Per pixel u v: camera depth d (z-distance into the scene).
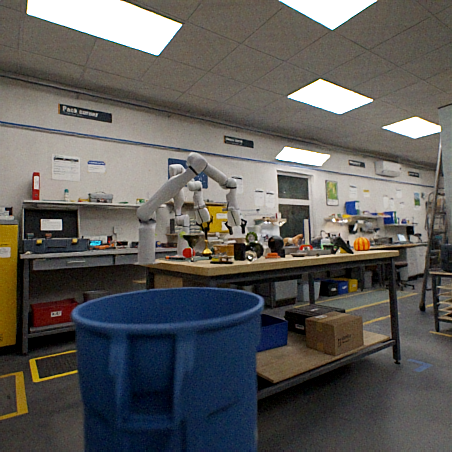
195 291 1.366
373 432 1.568
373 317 3.741
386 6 2.627
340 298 4.912
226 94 4.156
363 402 1.852
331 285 5.104
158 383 0.773
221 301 1.315
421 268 6.850
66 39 2.948
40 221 3.380
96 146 3.914
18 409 1.895
